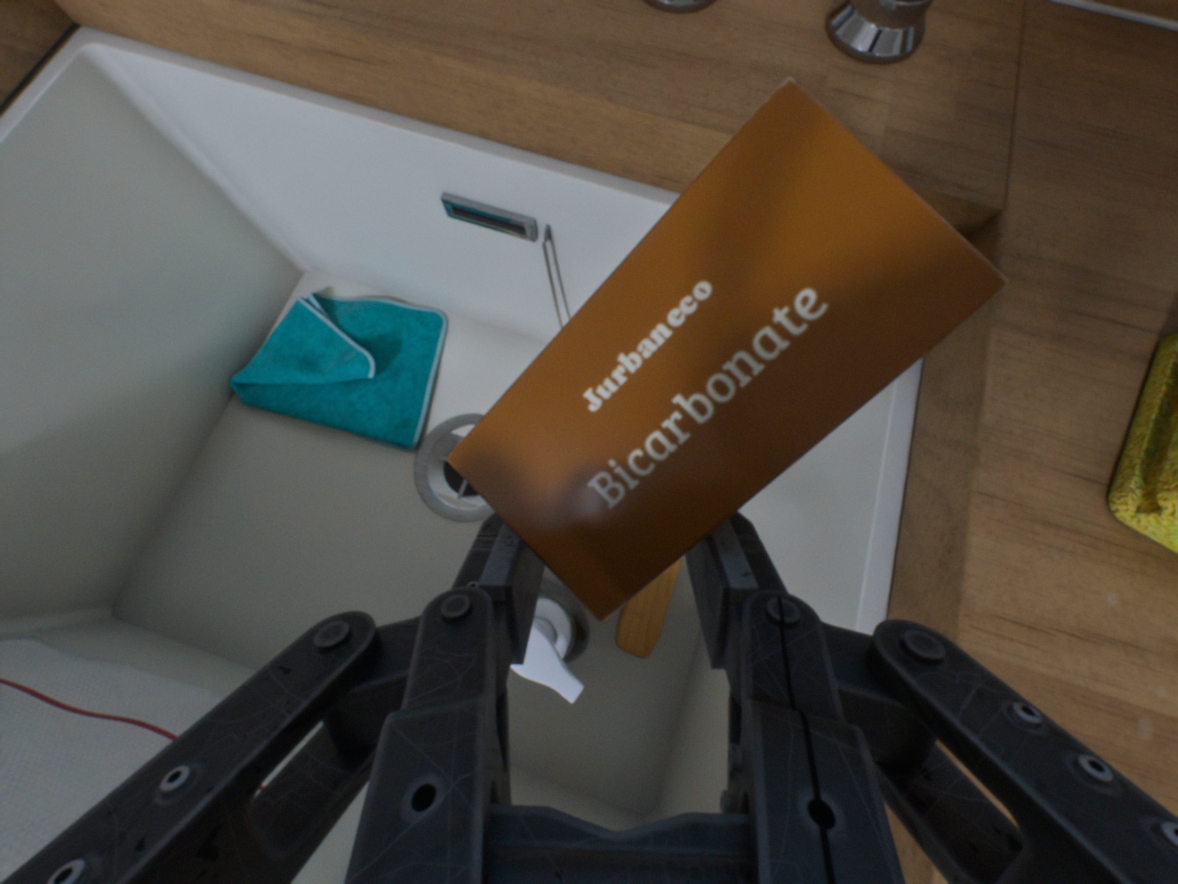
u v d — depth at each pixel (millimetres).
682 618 397
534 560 100
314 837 61
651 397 80
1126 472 163
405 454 431
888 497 206
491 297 410
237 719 56
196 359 394
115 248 314
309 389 430
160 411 378
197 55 263
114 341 331
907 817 62
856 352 72
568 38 220
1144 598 156
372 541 409
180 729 267
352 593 397
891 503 206
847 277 71
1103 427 173
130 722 260
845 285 71
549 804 330
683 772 326
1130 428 173
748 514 365
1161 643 153
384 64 229
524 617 89
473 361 457
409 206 322
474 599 74
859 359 72
